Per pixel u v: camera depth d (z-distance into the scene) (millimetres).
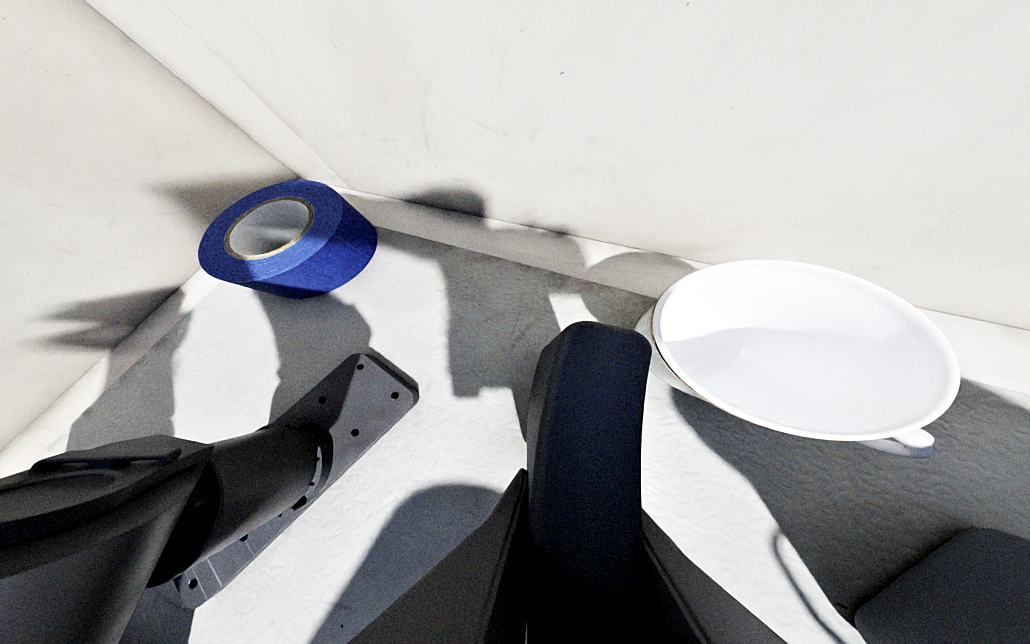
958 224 97
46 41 154
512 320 180
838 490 117
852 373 97
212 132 229
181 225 242
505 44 96
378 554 139
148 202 218
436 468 151
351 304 212
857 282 92
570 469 51
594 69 93
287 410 173
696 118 96
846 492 117
